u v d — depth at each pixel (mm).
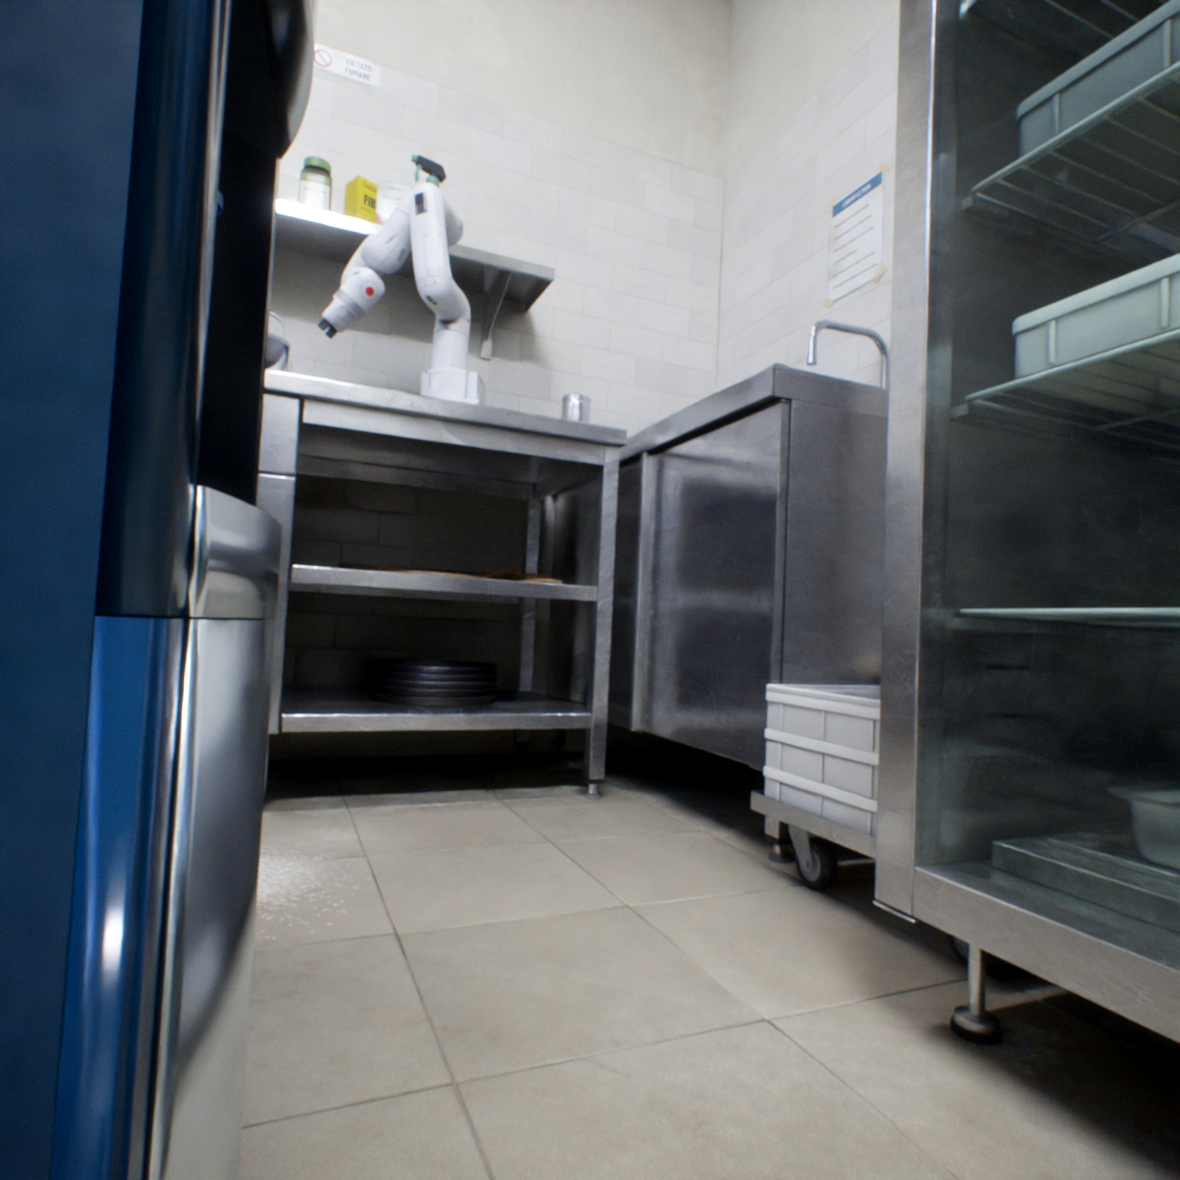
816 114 2219
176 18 213
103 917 201
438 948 911
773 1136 596
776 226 2369
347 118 2157
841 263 2072
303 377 1481
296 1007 758
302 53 355
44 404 199
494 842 1361
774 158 2402
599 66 2489
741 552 1409
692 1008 793
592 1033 735
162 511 209
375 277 1753
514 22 2372
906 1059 715
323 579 1518
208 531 245
